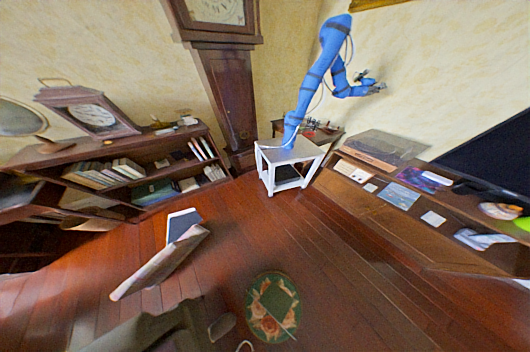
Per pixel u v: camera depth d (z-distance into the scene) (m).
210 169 1.414
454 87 0.713
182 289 0.889
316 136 1.235
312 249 1.077
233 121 1.107
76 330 0.754
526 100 0.589
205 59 0.733
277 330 0.655
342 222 1.254
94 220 1.037
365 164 0.915
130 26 0.645
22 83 0.622
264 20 0.868
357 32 0.886
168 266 0.922
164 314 0.536
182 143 1.211
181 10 0.554
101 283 0.911
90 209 1.136
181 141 1.191
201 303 0.839
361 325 0.772
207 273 0.955
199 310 0.682
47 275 0.943
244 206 1.384
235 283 0.913
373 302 0.845
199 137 1.143
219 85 0.852
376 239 1.138
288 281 0.818
